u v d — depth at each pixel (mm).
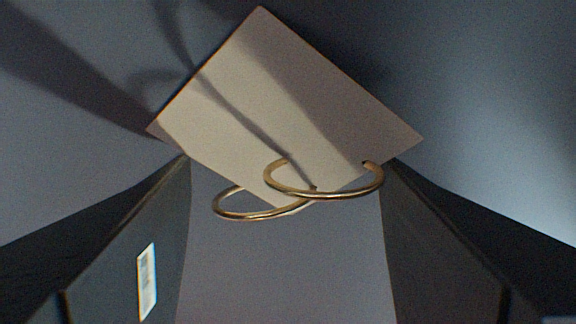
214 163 132
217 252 197
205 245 191
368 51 105
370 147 119
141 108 118
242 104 113
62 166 139
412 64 108
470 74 112
